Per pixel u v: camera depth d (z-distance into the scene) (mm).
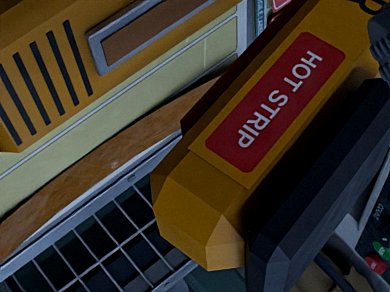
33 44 285
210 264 267
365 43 275
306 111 261
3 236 481
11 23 274
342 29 280
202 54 501
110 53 317
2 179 442
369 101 252
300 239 231
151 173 264
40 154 451
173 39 355
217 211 243
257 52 294
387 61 101
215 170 251
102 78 337
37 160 454
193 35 474
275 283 252
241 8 492
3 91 293
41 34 284
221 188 247
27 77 297
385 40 92
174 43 359
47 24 282
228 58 533
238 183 248
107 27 304
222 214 242
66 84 320
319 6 287
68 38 297
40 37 285
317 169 239
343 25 281
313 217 234
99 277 853
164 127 532
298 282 1677
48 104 322
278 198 238
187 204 249
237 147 255
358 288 1630
